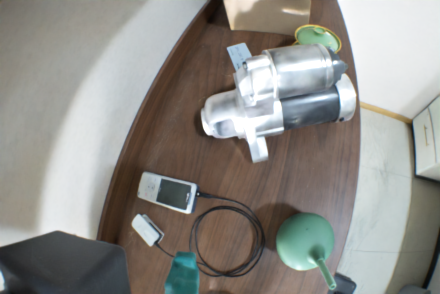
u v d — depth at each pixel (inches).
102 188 11.91
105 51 9.48
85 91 9.01
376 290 26.55
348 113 9.82
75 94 8.33
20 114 4.87
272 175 12.06
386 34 21.12
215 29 18.75
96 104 10.16
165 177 12.56
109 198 12.08
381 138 41.53
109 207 12.10
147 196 12.27
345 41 14.52
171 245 11.82
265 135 10.97
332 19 16.01
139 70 13.22
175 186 12.06
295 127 11.06
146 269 11.45
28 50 4.19
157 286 10.79
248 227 11.24
